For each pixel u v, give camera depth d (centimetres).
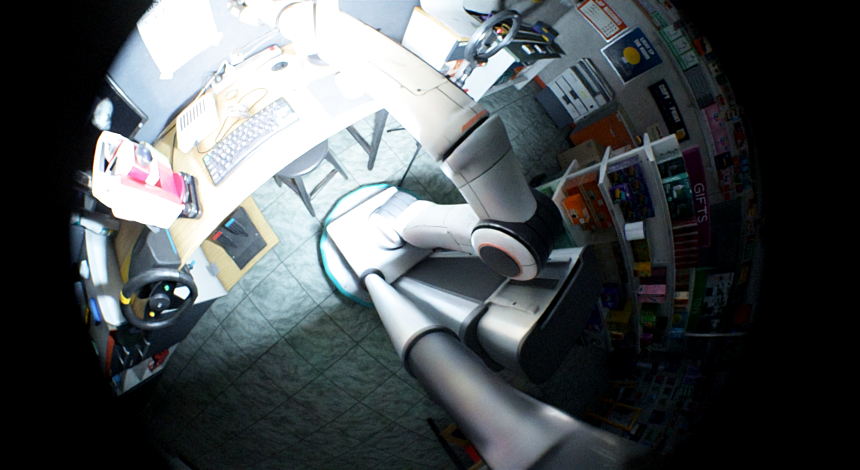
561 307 18.6
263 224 98.3
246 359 81.3
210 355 70.4
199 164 33.5
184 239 30.3
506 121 175.7
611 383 223.1
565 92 165.0
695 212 42.5
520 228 19.3
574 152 173.9
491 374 8.0
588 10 83.4
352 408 97.8
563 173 133.1
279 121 41.4
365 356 108.0
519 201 18.9
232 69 33.6
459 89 17.3
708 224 34.3
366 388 103.9
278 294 97.3
